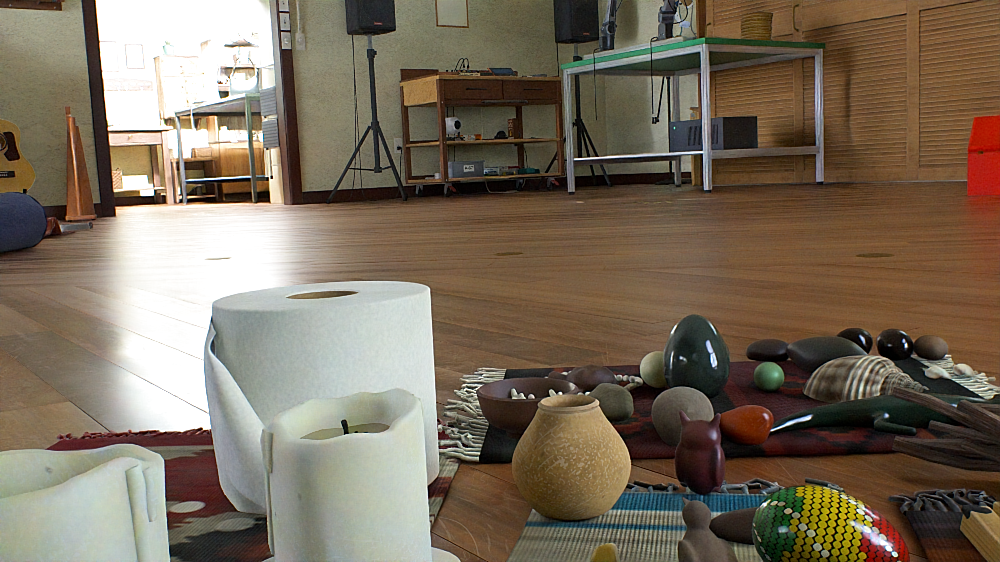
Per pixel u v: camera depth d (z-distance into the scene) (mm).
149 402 831
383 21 6781
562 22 7797
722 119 5556
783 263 1665
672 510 503
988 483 531
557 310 1250
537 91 7408
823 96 5985
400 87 7356
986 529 426
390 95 7416
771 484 533
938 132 5372
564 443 483
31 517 238
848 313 1115
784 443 611
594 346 988
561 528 486
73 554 244
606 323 1128
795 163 6197
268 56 7448
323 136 7128
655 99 8120
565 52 8335
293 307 515
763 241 2117
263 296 570
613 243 2258
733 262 1722
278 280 1791
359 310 515
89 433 717
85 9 6140
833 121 5946
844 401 643
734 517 460
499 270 1778
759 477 559
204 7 10247
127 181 9643
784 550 387
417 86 7161
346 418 453
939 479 542
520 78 7307
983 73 5138
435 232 3004
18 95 5972
